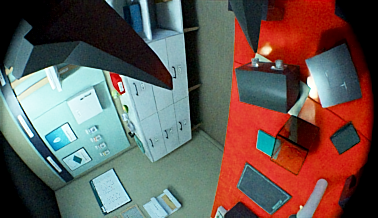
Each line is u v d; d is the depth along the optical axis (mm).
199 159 2205
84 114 1599
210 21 1491
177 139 2175
